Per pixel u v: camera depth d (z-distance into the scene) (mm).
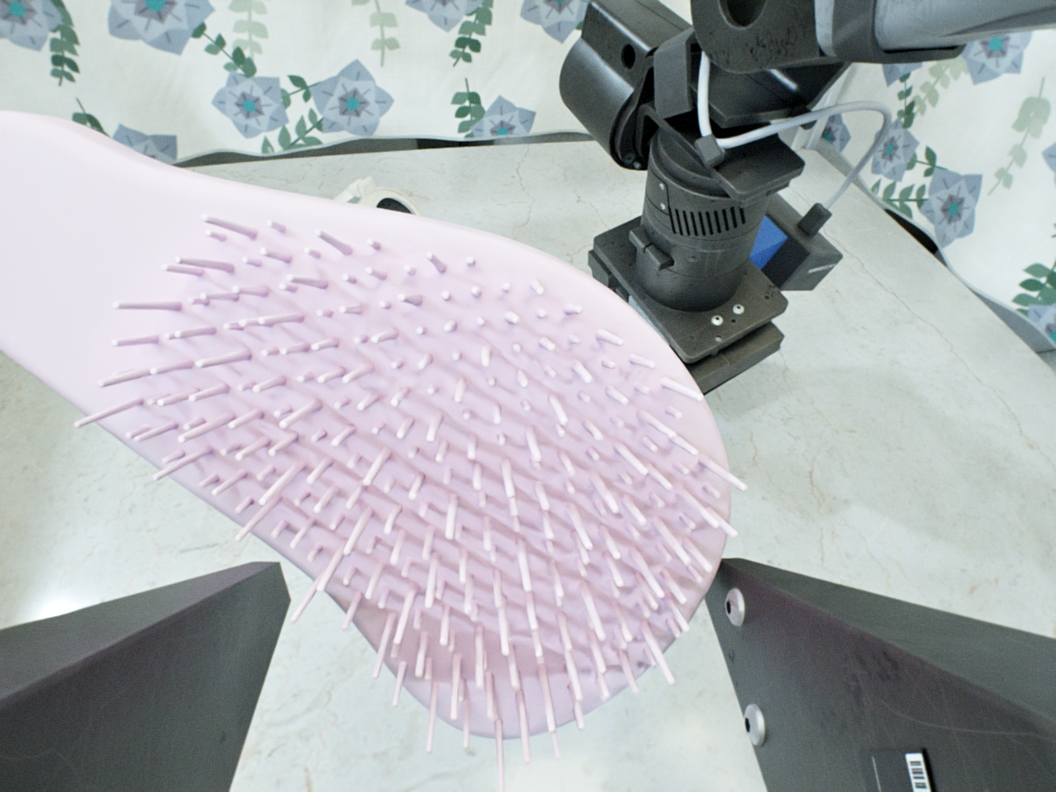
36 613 316
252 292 88
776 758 84
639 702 320
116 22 517
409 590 99
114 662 59
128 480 378
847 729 67
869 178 735
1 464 375
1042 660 52
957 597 376
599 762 299
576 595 104
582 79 317
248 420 90
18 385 418
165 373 94
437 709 104
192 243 92
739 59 229
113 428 94
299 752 288
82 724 53
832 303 573
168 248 92
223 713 84
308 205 93
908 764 55
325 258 94
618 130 306
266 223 93
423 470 99
